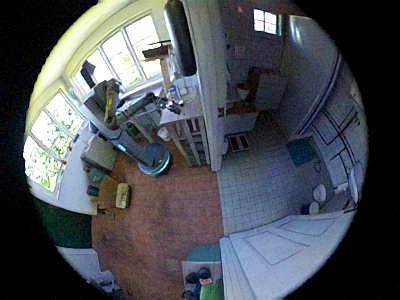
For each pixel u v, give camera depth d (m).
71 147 0.944
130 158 1.769
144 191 1.356
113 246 0.833
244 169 1.280
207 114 0.528
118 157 1.860
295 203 0.830
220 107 0.491
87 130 1.354
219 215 1.032
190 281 0.335
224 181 1.252
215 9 0.128
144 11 0.407
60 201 0.495
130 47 0.796
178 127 1.695
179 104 0.780
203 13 0.140
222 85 0.386
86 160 1.236
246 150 1.425
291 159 1.164
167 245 0.891
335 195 0.502
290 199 0.886
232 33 0.726
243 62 1.061
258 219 0.893
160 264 0.725
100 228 1.007
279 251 0.270
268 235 0.548
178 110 0.685
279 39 0.601
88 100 0.421
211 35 0.207
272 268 0.163
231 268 0.300
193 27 0.187
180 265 0.716
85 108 0.421
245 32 0.683
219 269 0.421
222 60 0.292
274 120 1.613
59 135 0.724
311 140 1.201
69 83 0.689
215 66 0.314
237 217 0.973
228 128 1.515
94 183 1.370
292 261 0.130
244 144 1.447
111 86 0.462
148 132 1.735
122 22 0.421
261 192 1.062
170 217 1.105
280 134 1.438
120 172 1.630
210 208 1.100
